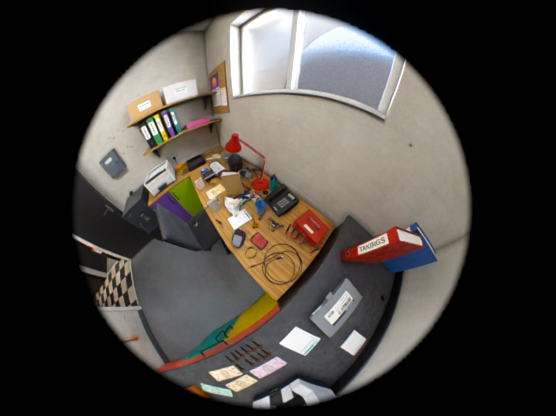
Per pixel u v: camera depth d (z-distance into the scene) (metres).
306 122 0.434
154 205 0.787
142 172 0.703
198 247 0.742
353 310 0.232
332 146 0.425
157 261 0.942
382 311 0.198
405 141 0.142
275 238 0.642
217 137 1.323
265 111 0.546
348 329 0.197
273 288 0.468
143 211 0.720
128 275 0.571
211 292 0.895
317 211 0.775
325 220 0.731
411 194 0.205
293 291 0.432
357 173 0.404
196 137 1.077
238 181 0.728
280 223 0.704
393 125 0.149
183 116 0.732
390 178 0.273
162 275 0.848
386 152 0.235
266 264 0.547
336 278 0.359
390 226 0.354
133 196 0.647
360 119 0.241
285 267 0.540
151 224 0.885
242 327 0.362
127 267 0.641
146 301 0.497
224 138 1.231
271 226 0.687
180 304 0.694
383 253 0.234
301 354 0.154
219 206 0.735
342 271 0.375
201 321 0.635
